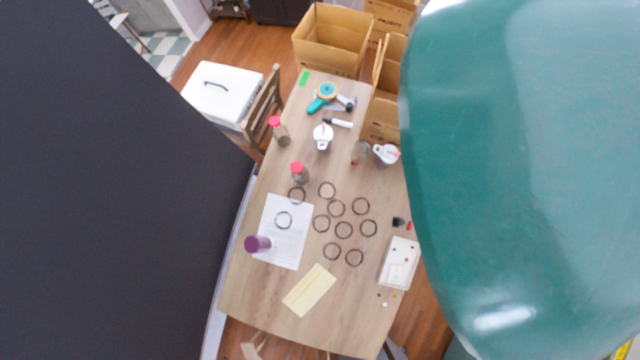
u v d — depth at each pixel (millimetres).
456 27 78
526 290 51
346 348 832
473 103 69
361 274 904
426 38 96
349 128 1034
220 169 745
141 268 425
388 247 908
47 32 91
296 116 1053
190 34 1998
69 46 140
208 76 1143
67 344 153
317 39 1428
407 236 930
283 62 1985
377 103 669
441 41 86
